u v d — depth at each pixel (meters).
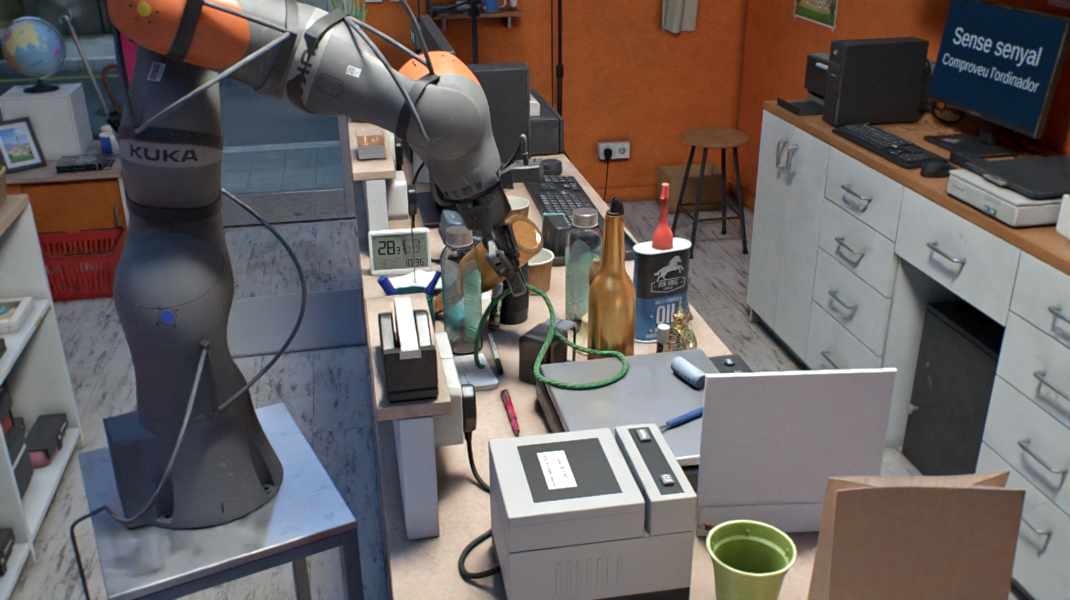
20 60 4.334
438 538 1.194
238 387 1.519
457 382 1.233
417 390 1.114
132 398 3.429
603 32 4.999
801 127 3.323
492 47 4.919
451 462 1.346
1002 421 2.402
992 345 2.604
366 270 1.990
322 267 4.538
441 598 1.096
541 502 1.009
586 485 1.035
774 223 3.603
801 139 3.330
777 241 3.591
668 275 1.638
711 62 5.175
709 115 5.292
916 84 3.220
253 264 4.579
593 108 5.149
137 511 1.512
